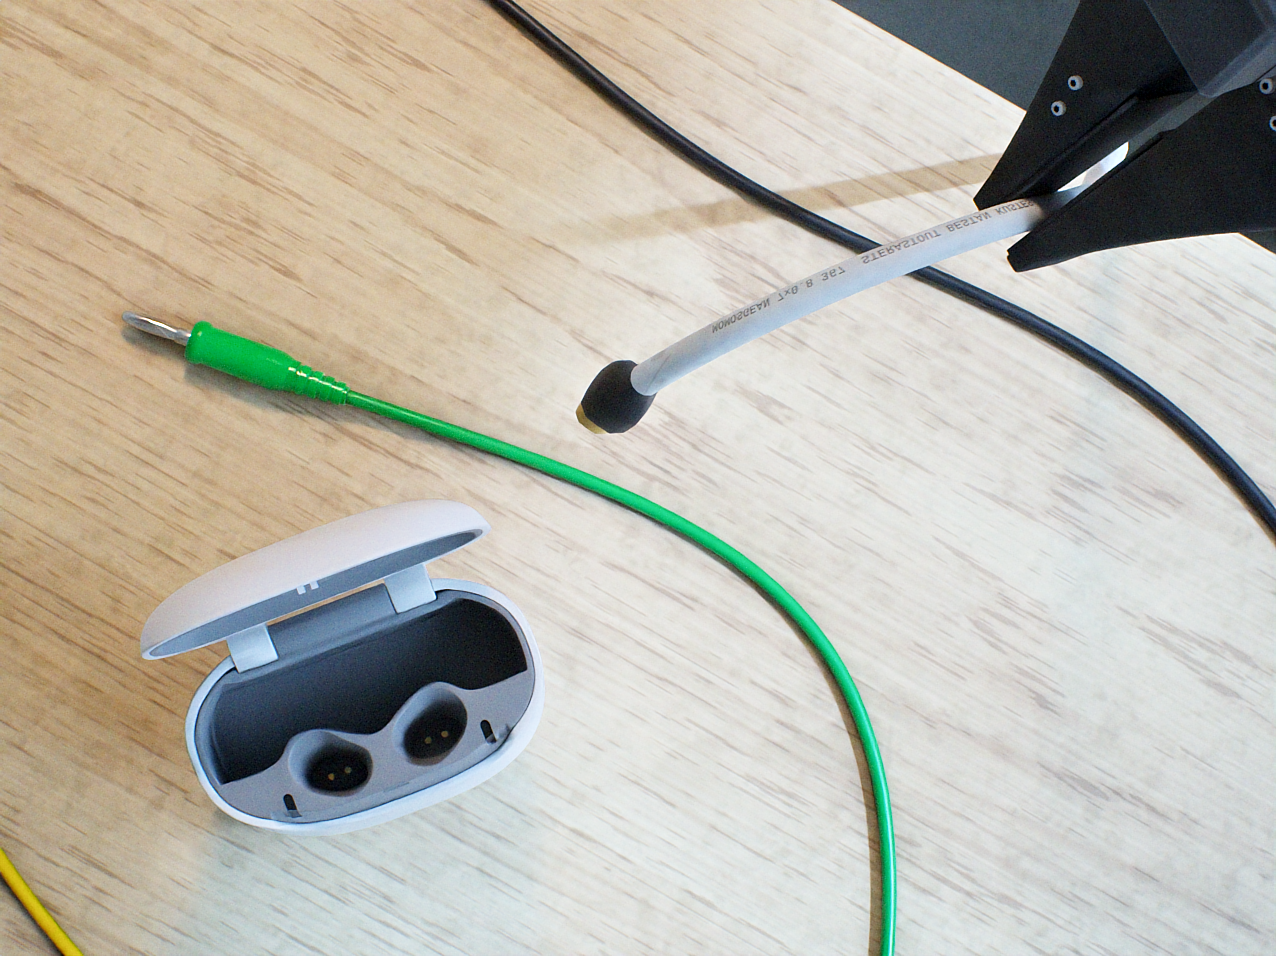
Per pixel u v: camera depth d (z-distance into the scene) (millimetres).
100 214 910
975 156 912
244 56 914
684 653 901
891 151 912
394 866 896
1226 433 906
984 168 912
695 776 898
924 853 896
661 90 913
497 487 904
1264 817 897
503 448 901
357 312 908
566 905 895
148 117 913
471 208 911
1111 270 910
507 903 895
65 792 897
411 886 895
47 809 897
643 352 907
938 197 911
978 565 903
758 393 907
